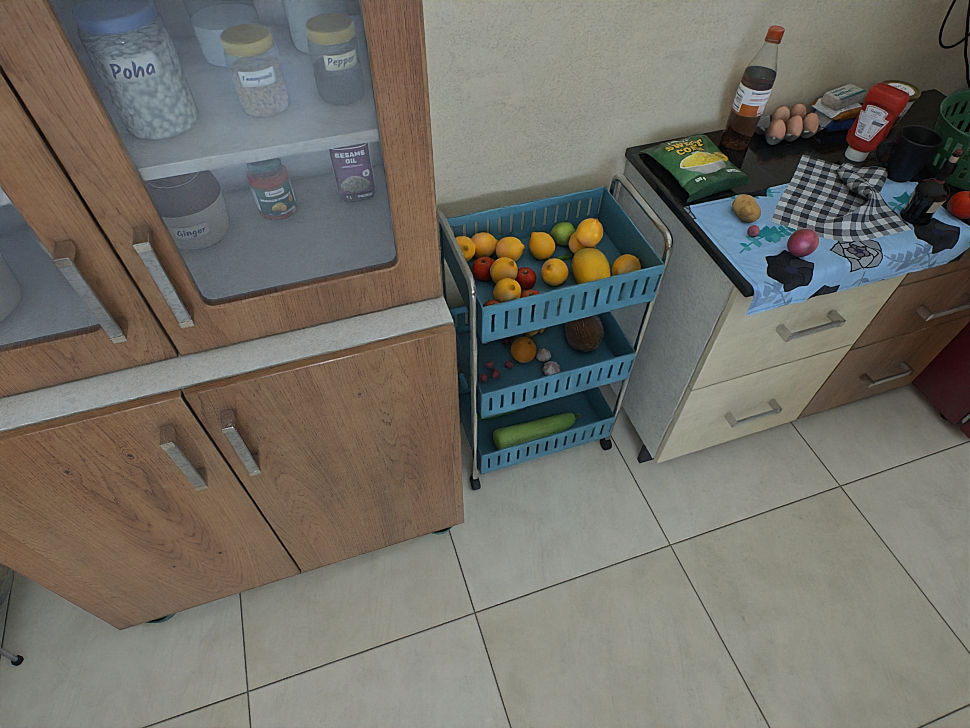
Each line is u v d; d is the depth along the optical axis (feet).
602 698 4.880
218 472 3.645
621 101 4.517
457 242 4.078
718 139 4.934
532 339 5.535
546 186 4.905
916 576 5.517
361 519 4.725
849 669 5.026
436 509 5.029
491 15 3.731
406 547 5.657
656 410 5.559
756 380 5.141
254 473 3.552
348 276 3.167
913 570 5.552
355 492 4.371
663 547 5.673
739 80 4.724
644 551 5.648
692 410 5.183
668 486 6.070
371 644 5.124
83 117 2.182
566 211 4.857
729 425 5.712
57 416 2.972
